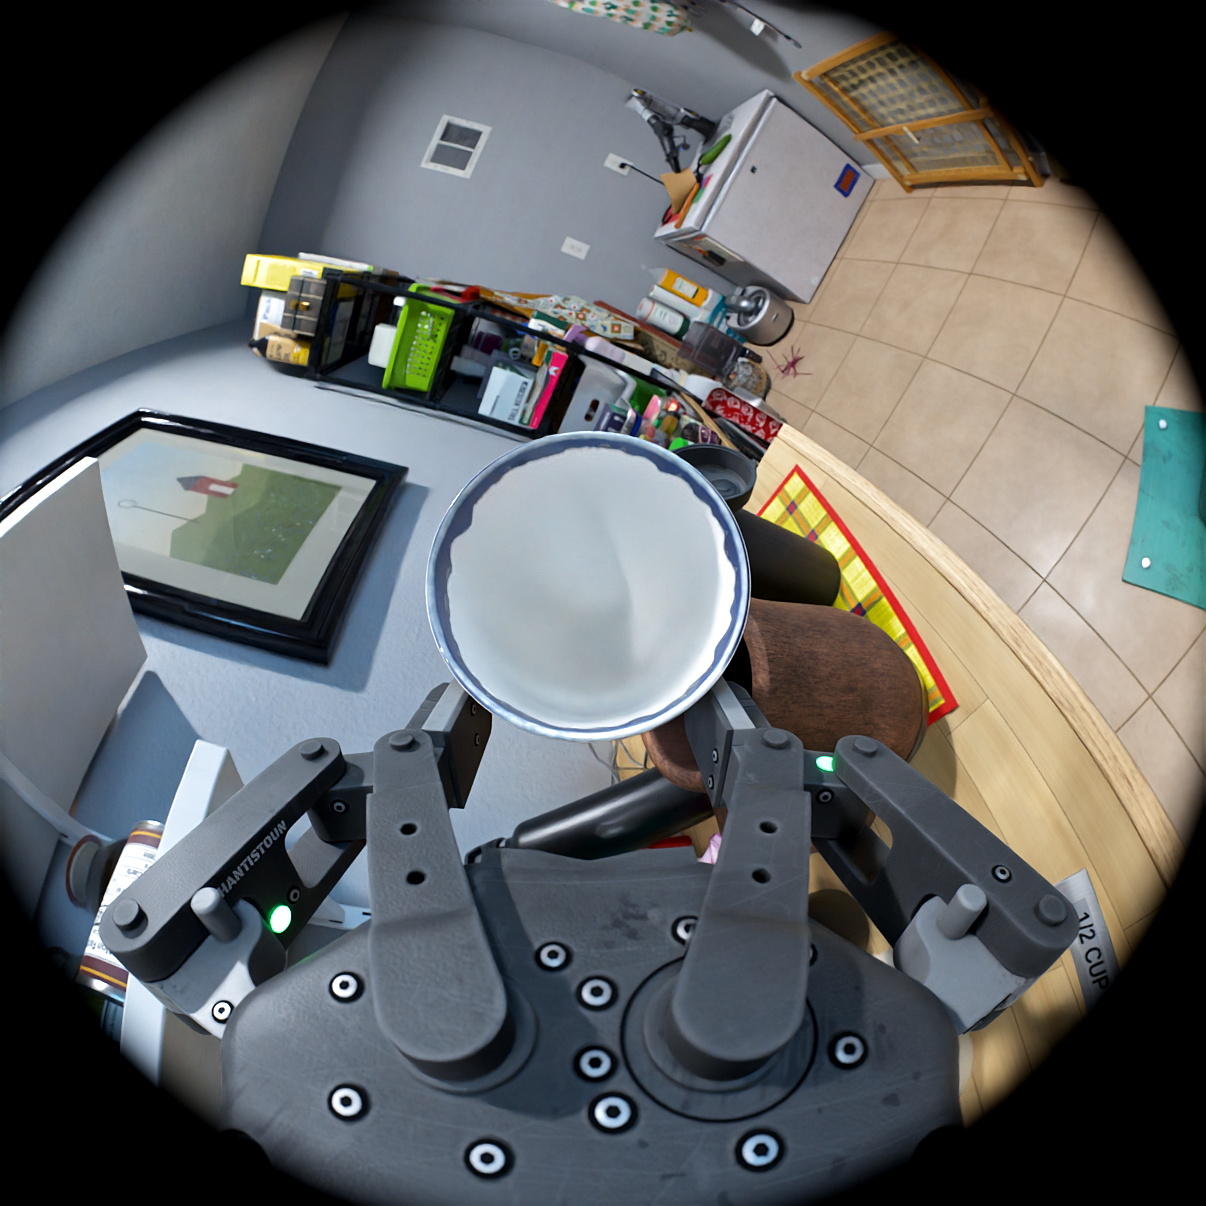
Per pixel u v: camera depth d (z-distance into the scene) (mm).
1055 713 156
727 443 940
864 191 1190
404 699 558
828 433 1431
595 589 185
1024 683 179
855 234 1303
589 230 1772
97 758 275
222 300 1397
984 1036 108
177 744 350
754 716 99
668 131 1136
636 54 952
